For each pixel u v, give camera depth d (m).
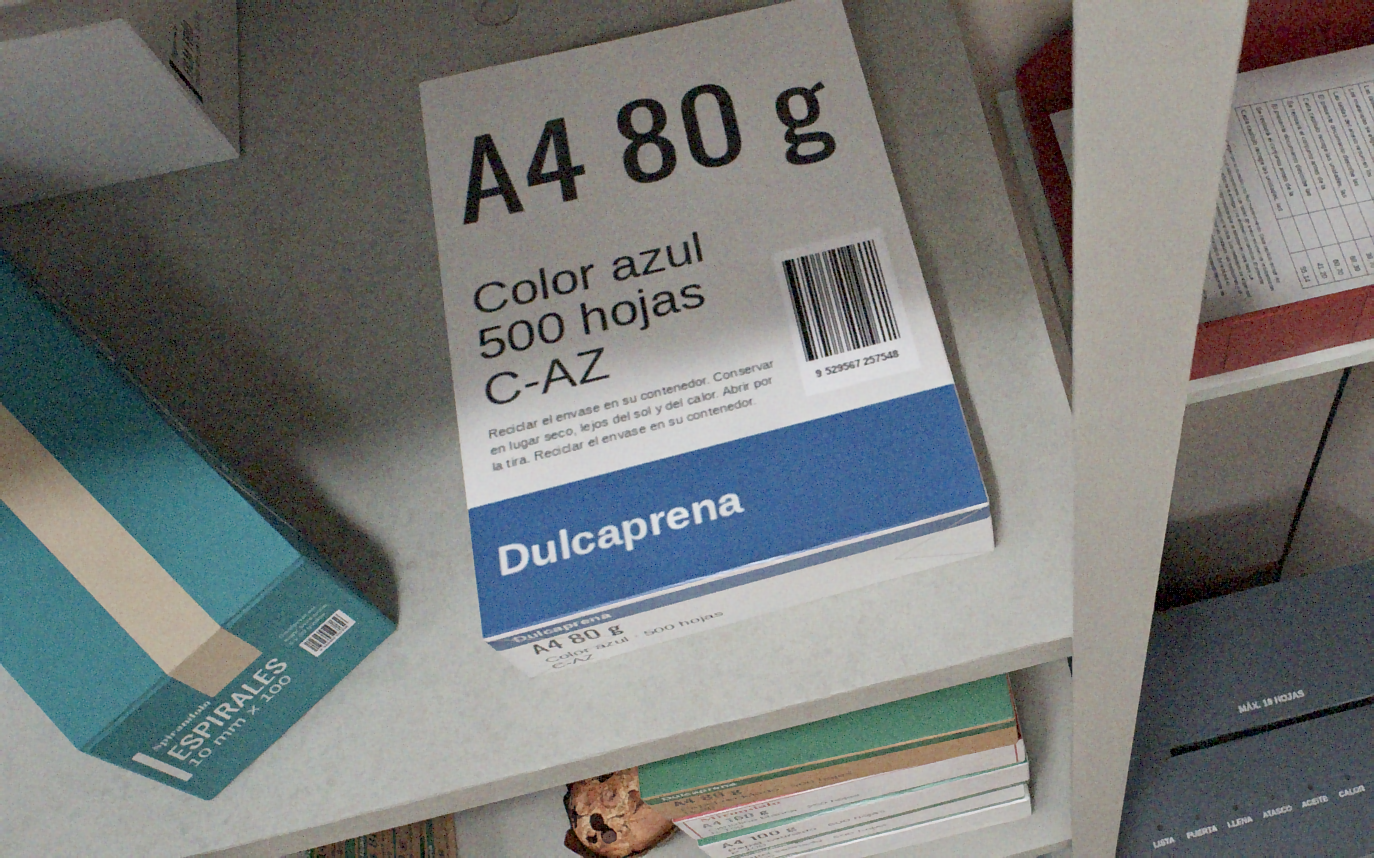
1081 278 0.347
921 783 0.860
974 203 0.709
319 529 0.629
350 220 0.703
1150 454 0.449
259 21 0.761
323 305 0.681
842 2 0.768
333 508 0.634
